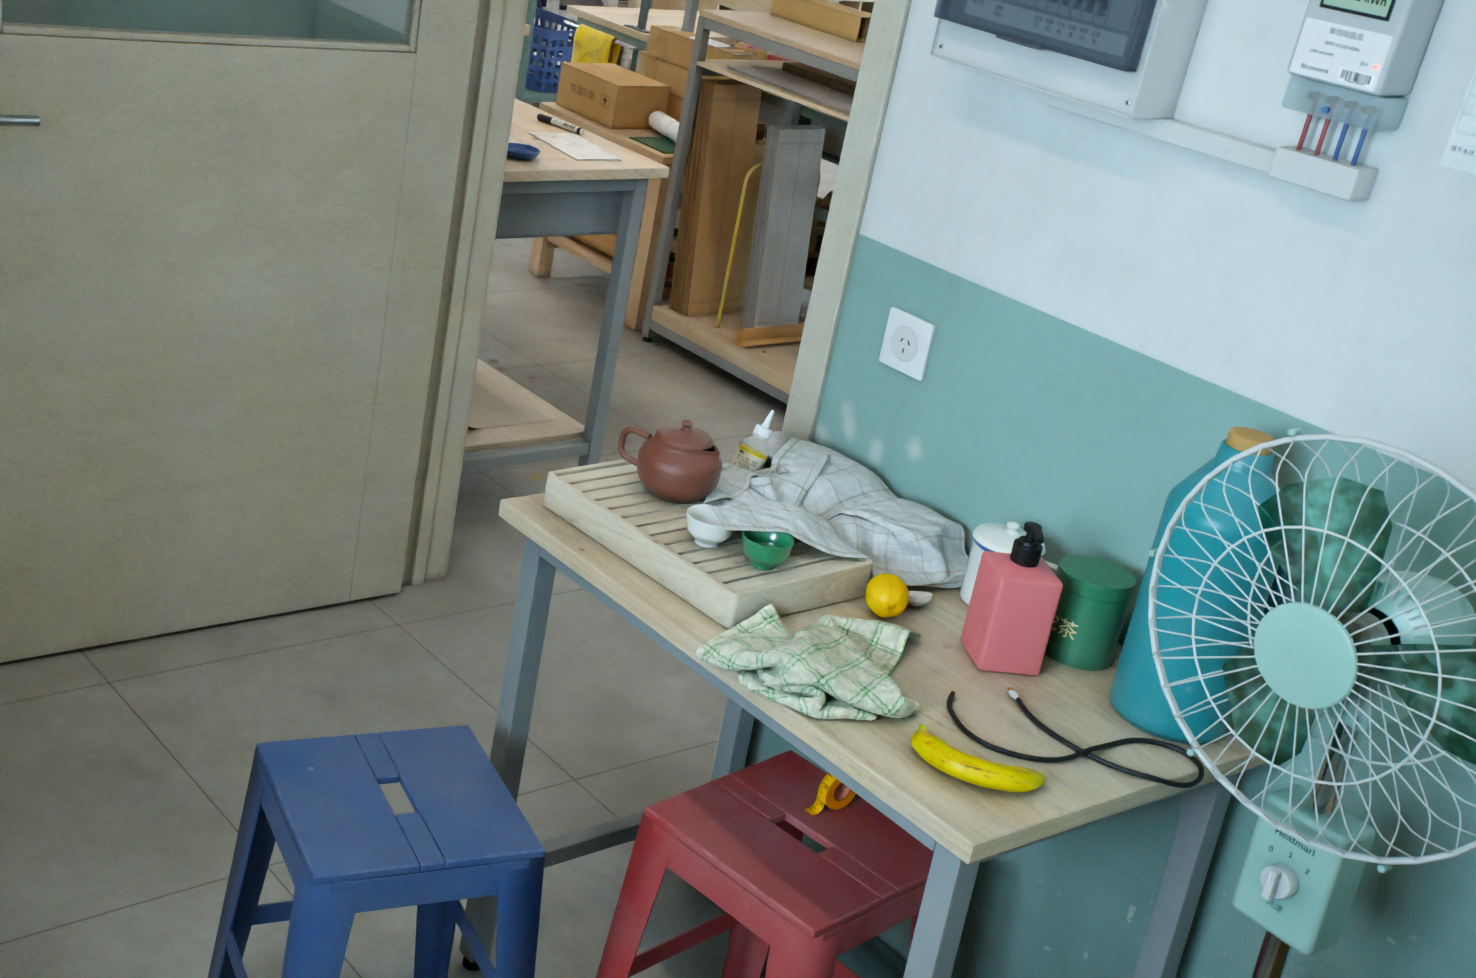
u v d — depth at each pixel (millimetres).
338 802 2292
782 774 2520
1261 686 1807
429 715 3390
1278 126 2172
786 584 2280
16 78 2938
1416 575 1683
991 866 2625
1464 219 2020
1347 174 2071
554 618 3826
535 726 3413
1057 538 2473
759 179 5575
